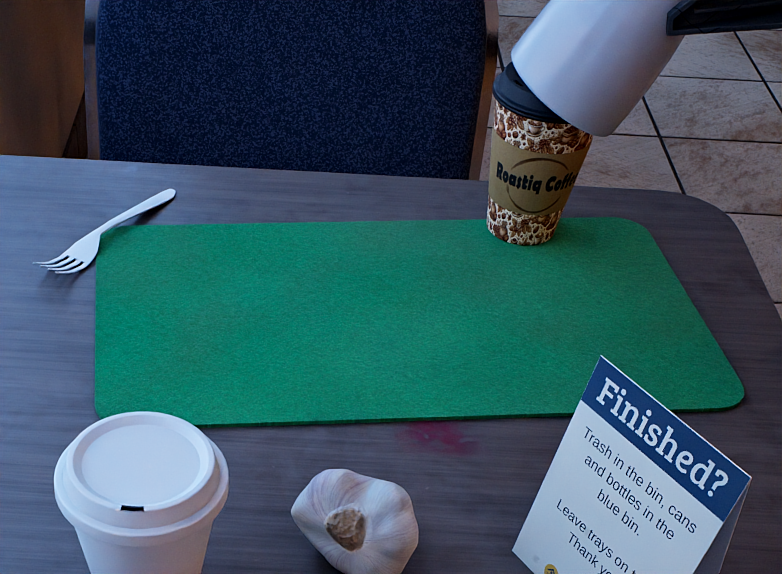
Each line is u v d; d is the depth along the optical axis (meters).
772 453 0.706
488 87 1.175
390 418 0.713
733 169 2.523
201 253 0.835
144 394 0.721
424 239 0.859
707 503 0.519
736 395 0.740
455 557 0.636
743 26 0.632
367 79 1.141
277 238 0.853
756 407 0.737
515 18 3.065
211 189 0.906
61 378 0.734
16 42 1.805
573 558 0.600
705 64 2.901
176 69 1.137
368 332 0.775
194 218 0.875
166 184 0.909
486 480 0.681
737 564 0.639
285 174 0.926
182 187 0.906
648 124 2.660
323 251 0.843
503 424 0.717
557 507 0.602
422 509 0.662
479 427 0.714
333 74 1.139
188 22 1.111
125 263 0.823
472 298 0.807
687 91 2.788
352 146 1.180
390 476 0.680
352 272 0.825
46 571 0.619
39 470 0.674
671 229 0.886
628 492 0.558
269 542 0.639
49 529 0.641
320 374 0.741
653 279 0.831
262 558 0.631
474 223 0.877
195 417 0.707
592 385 0.563
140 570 0.543
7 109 1.770
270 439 0.700
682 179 2.484
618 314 0.799
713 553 0.547
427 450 0.697
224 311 0.786
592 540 0.586
